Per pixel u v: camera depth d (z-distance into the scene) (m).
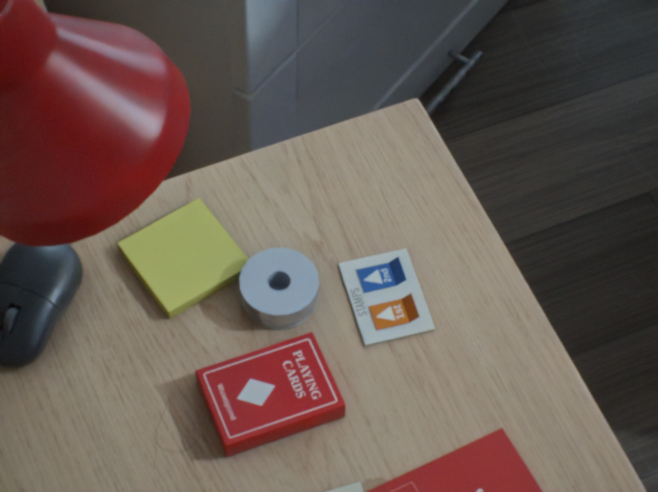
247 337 1.145
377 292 1.166
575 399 1.120
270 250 1.162
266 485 1.078
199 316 1.155
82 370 1.127
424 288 1.172
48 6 1.881
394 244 1.194
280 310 1.133
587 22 2.316
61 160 0.767
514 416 1.112
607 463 1.091
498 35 2.297
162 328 1.148
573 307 2.032
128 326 1.149
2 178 0.777
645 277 2.060
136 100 0.781
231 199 1.215
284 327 1.148
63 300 1.130
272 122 1.821
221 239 1.181
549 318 2.022
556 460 1.092
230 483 1.078
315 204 1.213
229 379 1.103
